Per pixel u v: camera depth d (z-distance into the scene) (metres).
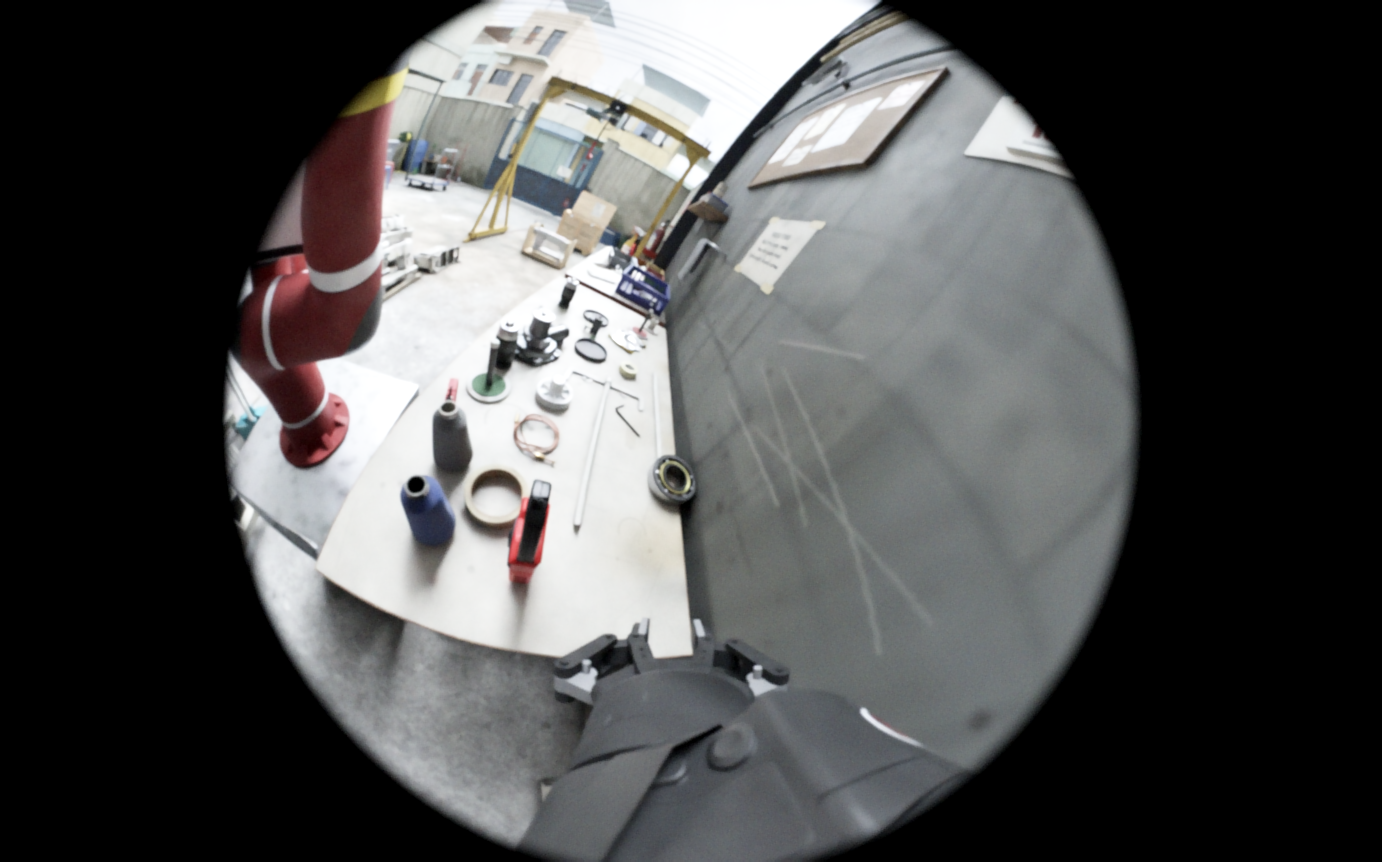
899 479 0.216
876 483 0.238
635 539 0.413
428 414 0.319
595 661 0.115
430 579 0.197
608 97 1.603
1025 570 0.078
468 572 0.234
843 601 0.214
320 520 0.172
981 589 0.106
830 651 0.195
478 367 0.442
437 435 0.247
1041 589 0.057
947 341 0.200
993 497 0.127
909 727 0.083
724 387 0.595
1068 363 0.072
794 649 0.229
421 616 0.162
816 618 0.229
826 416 0.328
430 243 1.715
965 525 0.143
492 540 0.280
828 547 0.258
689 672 0.077
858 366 0.305
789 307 0.479
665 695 0.061
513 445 0.393
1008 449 0.125
